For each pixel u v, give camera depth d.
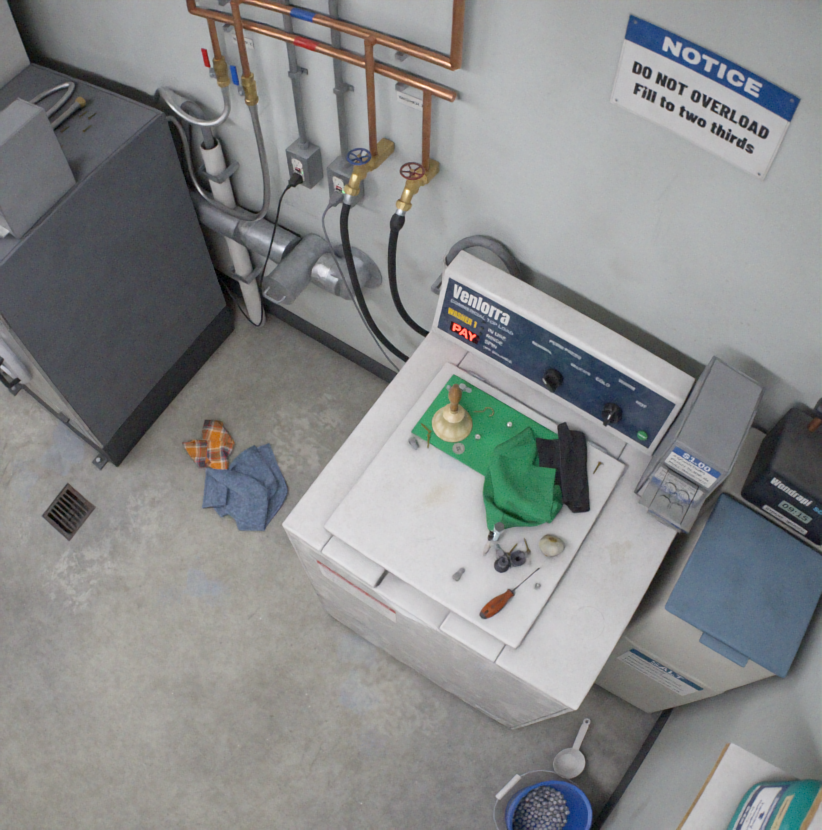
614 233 1.442
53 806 1.978
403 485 1.499
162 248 2.128
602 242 1.485
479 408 1.568
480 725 2.140
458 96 1.386
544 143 1.359
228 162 2.095
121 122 1.787
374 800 2.036
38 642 2.236
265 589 2.338
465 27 1.224
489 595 1.397
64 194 1.670
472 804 2.026
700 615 1.350
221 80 1.690
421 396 1.587
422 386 1.618
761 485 1.389
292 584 2.346
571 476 1.489
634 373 1.433
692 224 1.290
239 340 2.751
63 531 2.418
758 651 1.310
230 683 2.199
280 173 1.988
